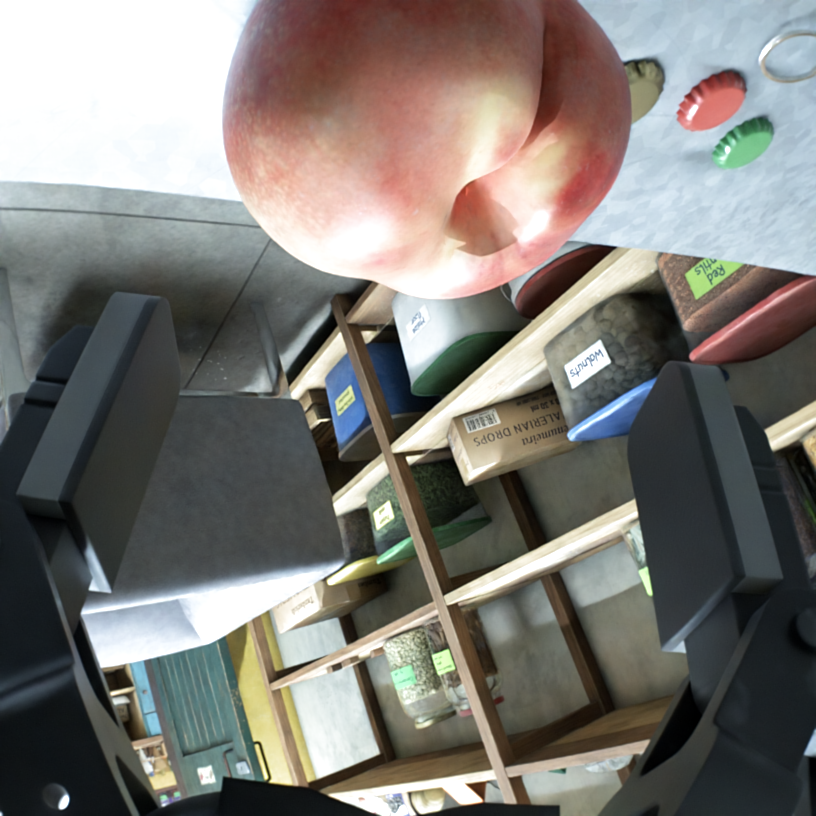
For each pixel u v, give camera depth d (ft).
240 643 10.512
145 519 4.412
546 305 5.243
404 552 6.488
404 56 0.404
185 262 5.322
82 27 0.513
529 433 5.513
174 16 0.541
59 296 5.155
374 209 0.448
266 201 0.474
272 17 0.434
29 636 0.215
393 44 0.403
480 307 5.617
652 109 0.867
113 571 0.307
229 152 0.487
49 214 4.392
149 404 0.332
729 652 0.267
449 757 6.757
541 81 0.474
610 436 4.983
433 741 7.823
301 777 7.719
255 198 0.482
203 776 9.313
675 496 0.325
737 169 1.072
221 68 0.607
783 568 0.284
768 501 0.306
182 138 0.663
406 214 0.455
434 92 0.412
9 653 0.210
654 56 0.776
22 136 0.586
